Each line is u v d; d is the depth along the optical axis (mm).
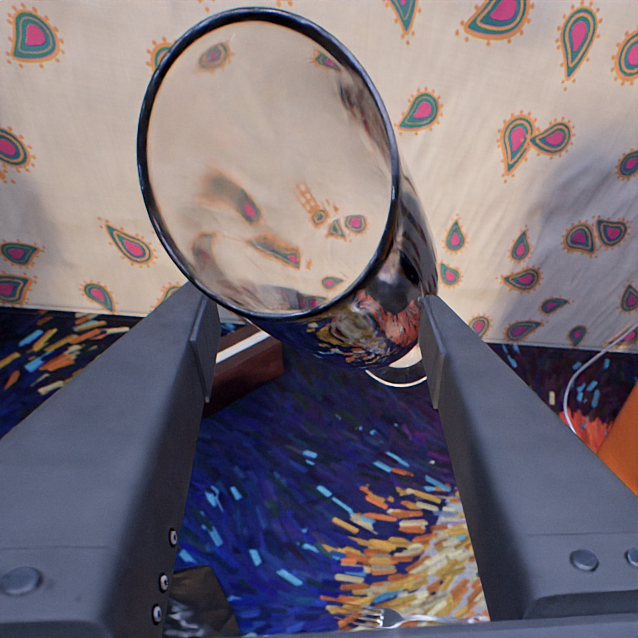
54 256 567
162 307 122
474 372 120
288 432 632
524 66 477
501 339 770
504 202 587
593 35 464
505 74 480
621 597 82
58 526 73
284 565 566
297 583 561
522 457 100
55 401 92
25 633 65
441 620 571
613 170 573
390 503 626
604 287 713
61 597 66
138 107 462
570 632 68
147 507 84
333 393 670
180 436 104
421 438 674
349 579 577
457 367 121
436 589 596
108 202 527
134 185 517
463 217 596
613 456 612
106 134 476
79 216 535
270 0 414
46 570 68
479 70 475
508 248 639
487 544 99
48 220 534
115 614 70
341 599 566
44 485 78
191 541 552
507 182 568
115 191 519
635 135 544
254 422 627
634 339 810
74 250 565
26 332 603
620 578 82
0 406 562
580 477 98
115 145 485
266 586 552
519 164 553
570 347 805
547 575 80
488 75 479
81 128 470
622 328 786
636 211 620
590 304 736
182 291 129
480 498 102
